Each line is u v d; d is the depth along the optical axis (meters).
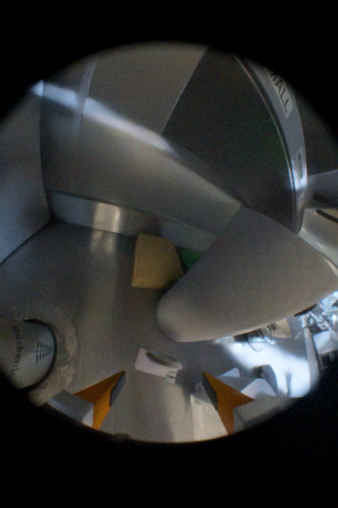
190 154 0.221
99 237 0.267
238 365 0.115
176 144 0.198
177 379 0.087
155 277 0.192
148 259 0.223
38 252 0.137
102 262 0.211
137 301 0.180
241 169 0.159
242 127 0.064
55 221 0.221
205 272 0.094
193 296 0.099
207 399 0.053
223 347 0.148
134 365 0.090
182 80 0.082
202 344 0.146
